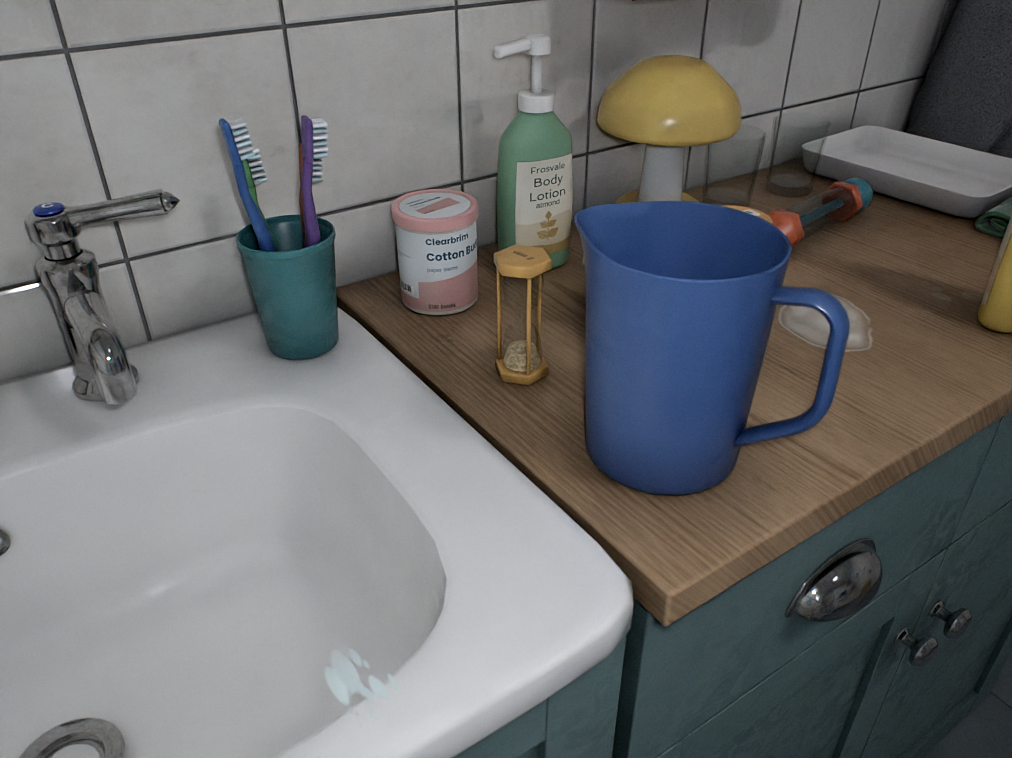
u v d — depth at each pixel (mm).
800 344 641
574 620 411
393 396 582
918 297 708
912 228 838
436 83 699
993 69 1027
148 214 528
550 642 400
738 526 468
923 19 1055
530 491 494
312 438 583
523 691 384
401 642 524
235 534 613
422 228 636
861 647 749
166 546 592
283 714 519
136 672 548
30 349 608
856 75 1028
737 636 545
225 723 516
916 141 1013
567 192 720
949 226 842
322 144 533
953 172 976
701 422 453
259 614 586
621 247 497
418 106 699
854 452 525
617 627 417
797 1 906
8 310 587
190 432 567
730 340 423
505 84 739
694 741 591
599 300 441
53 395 585
